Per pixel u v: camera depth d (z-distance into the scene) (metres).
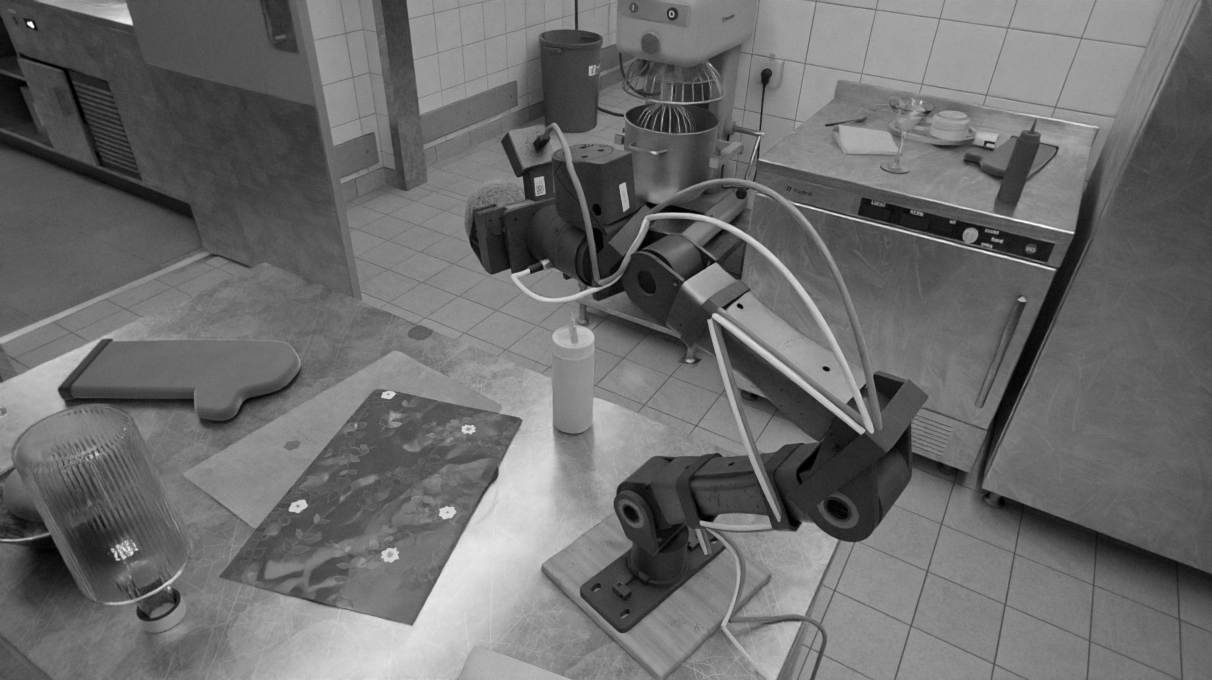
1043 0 2.184
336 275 2.952
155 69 2.851
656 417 2.534
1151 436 1.824
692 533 0.931
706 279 0.650
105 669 0.780
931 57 2.402
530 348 2.834
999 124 2.360
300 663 0.794
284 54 2.487
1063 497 2.018
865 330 2.168
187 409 1.117
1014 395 2.130
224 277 3.162
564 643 0.826
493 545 0.932
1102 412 1.856
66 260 3.221
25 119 4.139
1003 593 2.002
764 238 2.190
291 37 2.431
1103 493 1.956
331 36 3.436
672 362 2.799
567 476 1.036
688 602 0.860
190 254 3.307
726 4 2.296
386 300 3.069
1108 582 2.048
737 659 0.819
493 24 4.351
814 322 2.241
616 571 0.879
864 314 2.145
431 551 0.918
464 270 3.298
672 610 0.850
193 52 2.701
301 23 2.386
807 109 2.682
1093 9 2.137
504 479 1.026
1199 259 1.596
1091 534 2.191
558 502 0.996
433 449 1.060
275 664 0.792
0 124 4.049
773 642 0.838
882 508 0.604
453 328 2.923
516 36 4.564
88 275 3.128
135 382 1.128
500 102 4.601
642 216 0.689
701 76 2.589
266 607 0.847
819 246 0.525
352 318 1.335
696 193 2.600
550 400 1.170
